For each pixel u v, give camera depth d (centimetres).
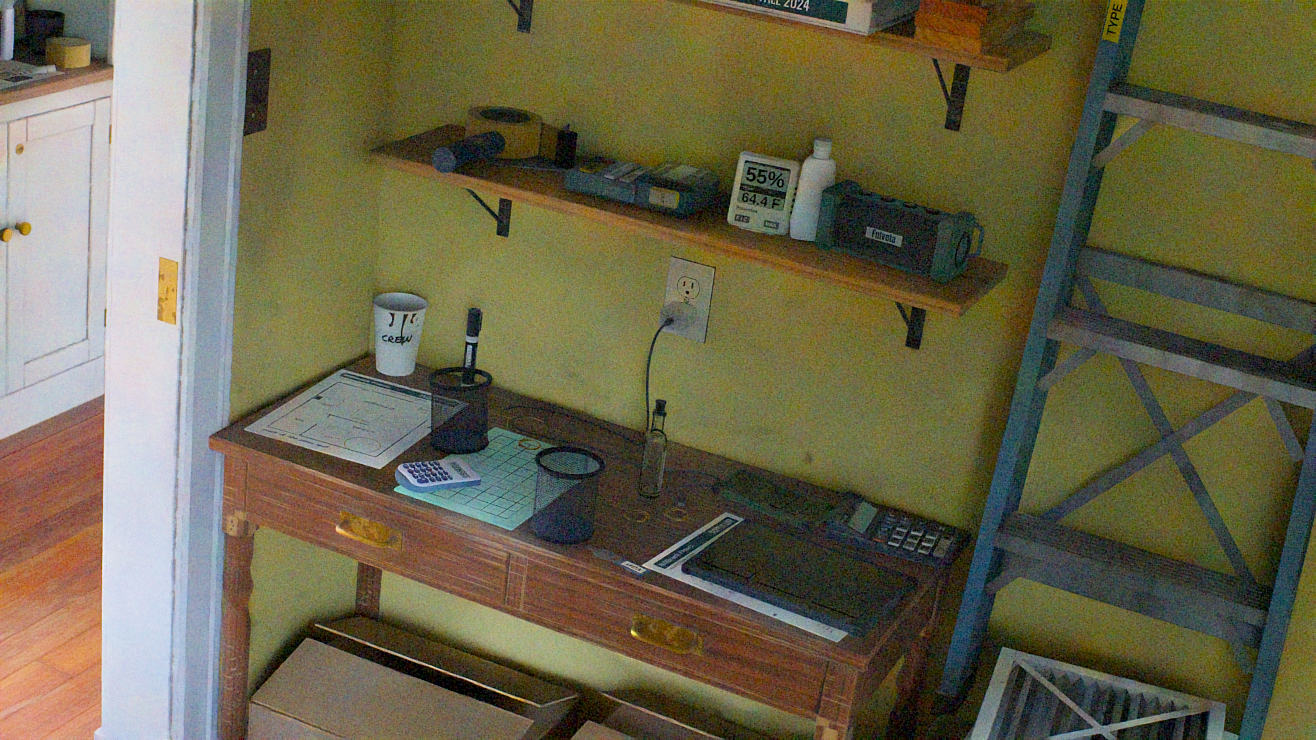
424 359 299.6
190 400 259.8
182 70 243.4
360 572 307.8
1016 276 254.8
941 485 268.0
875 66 254.9
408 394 284.8
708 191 257.7
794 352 272.0
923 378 264.7
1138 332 240.6
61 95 409.5
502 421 280.3
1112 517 258.5
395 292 298.4
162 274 254.2
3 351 414.2
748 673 238.1
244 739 283.2
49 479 406.2
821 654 230.7
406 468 257.2
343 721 277.9
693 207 253.8
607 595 243.8
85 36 427.0
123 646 277.6
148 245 254.0
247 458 260.7
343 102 277.9
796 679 235.3
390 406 279.7
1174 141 240.7
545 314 287.8
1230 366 233.2
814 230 252.1
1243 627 250.6
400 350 289.1
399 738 275.4
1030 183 250.4
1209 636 257.2
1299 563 236.3
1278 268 239.6
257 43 254.6
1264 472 247.7
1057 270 239.3
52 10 426.7
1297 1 229.4
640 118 271.9
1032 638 268.6
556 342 288.4
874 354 266.8
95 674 337.6
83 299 436.4
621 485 265.0
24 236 410.8
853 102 257.7
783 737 291.0
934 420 265.7
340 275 290.0
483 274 290.5
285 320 279.3
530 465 266.3
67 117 413.3
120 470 267.8
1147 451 250.4
